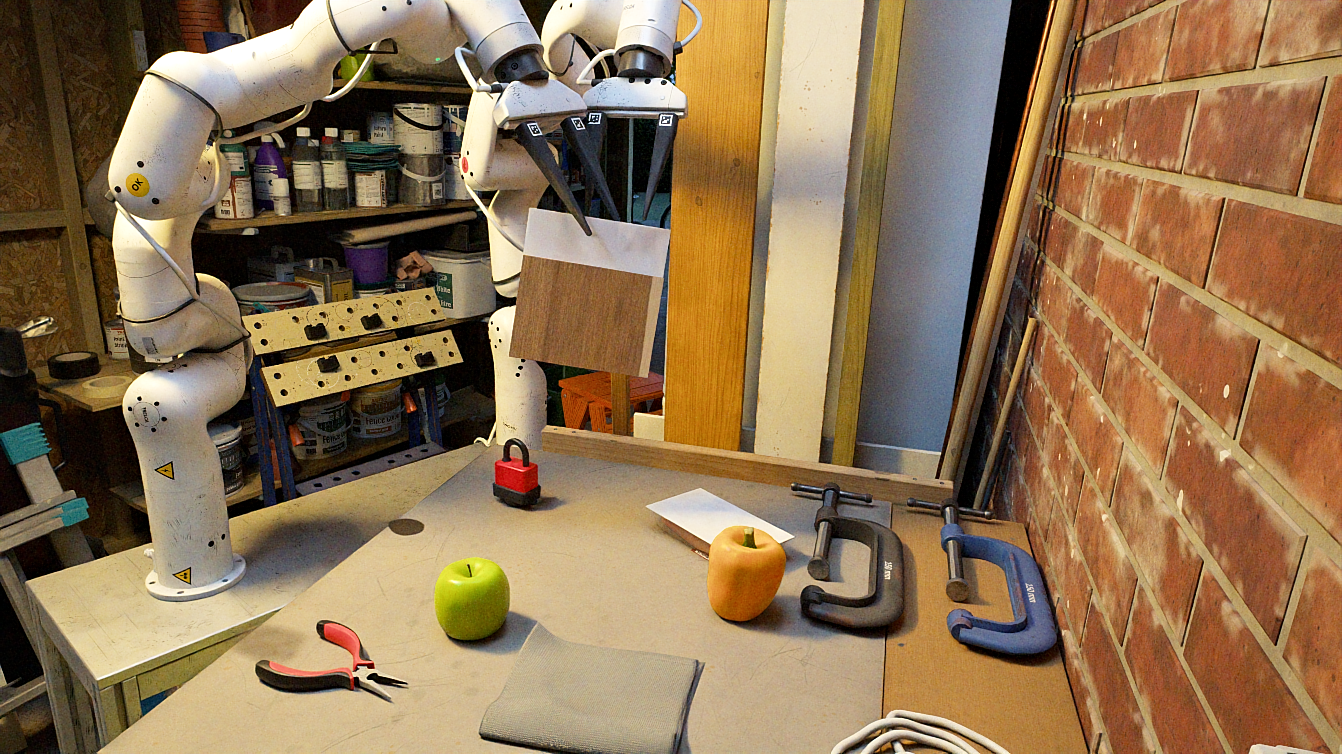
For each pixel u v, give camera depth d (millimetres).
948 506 1147
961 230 1485
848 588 978
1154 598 642
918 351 1562
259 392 2378
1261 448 490
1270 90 537
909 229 1507
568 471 1261
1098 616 773
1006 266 1260
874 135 1341
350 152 2789
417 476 1575
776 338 1482
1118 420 786
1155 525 652
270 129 1070
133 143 940
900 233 1513
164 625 1105
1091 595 813
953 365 1552
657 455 1279
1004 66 2038
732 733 742
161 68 924
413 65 2759
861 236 1394
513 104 950
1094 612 787
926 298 1532
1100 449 830
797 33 1323
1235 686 484
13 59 2368
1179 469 617
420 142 2804
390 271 3244
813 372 1483
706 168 1424
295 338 2326
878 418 1616
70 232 2502
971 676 833
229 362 1200
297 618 879
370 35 930
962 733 749
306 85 993
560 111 1004
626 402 1339
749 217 1430
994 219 1981
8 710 1730
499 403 1568
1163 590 618
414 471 1595
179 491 1129
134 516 2895
